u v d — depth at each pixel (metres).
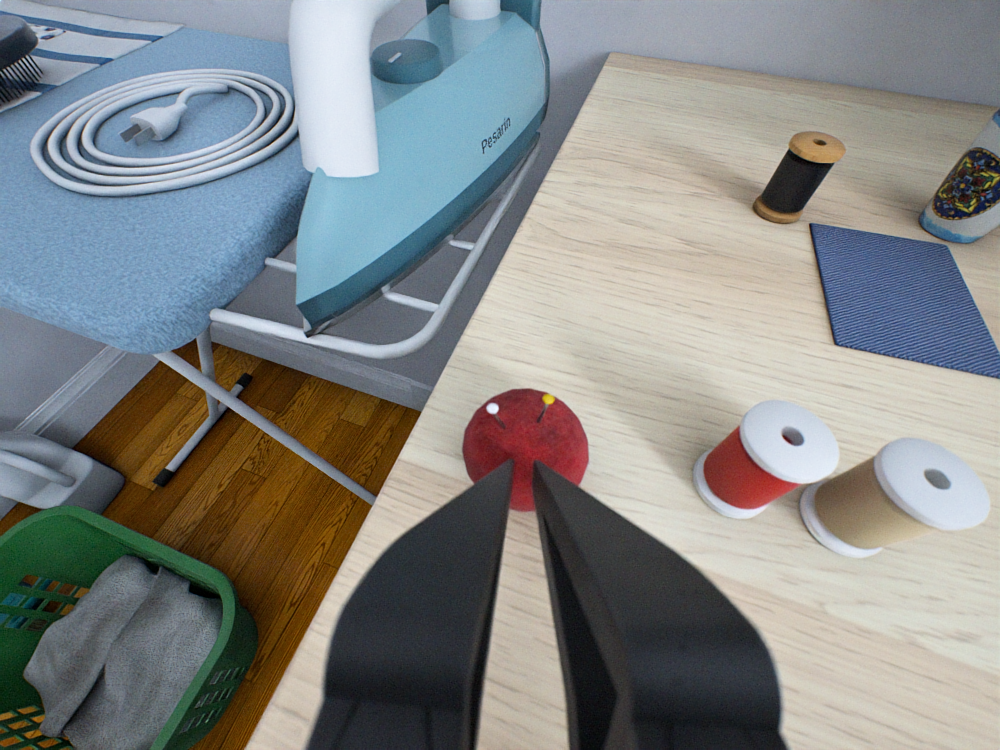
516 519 0.161
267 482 1.098
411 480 0.170
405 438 1.170
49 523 0.802
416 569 0.070
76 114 0.330
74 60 0.397
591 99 0.357
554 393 0.193
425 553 0.075
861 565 0.152
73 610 0.864
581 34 0.417
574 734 0.083
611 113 0.343
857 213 0.270
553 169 0.297
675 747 0.052
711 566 0.152
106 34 0.434
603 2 0.392
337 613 0.143
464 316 0.829
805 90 0.368
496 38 0.281
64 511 0.797
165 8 0.547
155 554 0.755
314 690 0.132
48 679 0.782
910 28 0.339
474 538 0.081
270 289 1.007
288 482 1.099
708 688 0.054
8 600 0.941
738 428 0.145
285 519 1.046
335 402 1.234
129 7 0.563
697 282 0.234
